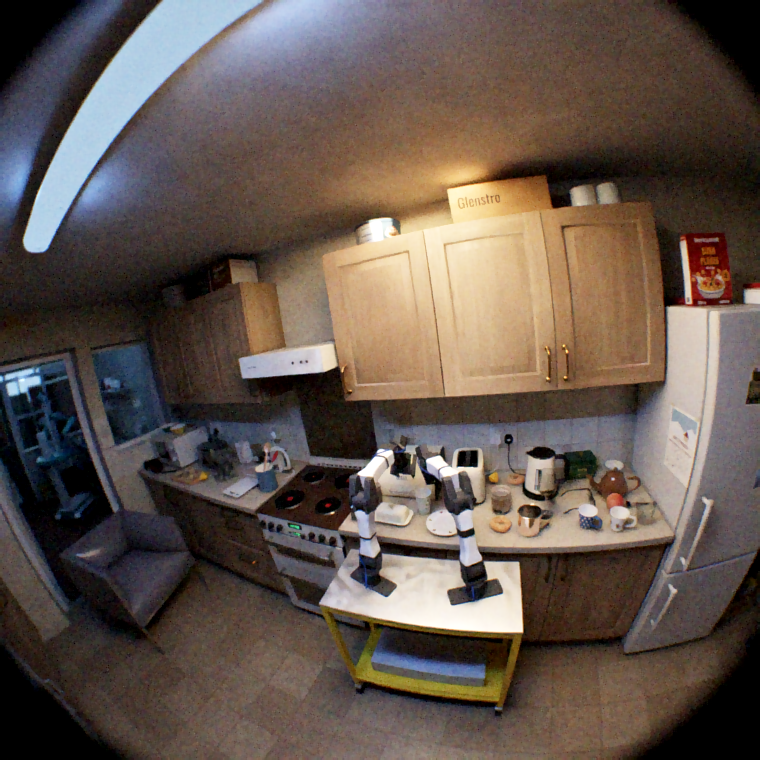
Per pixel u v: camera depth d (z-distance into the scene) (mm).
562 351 1051
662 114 505
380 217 1519
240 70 403
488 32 366
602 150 814
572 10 262
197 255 1526
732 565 590
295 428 2035
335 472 1853
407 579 1002
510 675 727
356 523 1305
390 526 1252
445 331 1209
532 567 1008
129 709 679
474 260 1108
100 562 1330
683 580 698
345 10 309
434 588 936
